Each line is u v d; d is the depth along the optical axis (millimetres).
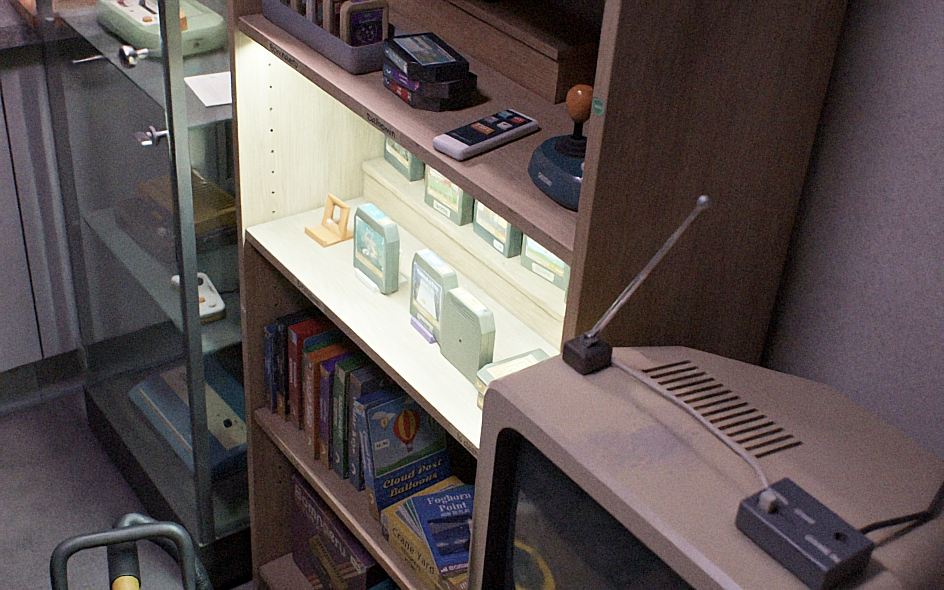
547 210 1158
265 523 2019
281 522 2042
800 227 1281
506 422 986
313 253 1654
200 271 2533
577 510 964
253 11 1541
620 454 919
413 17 1556
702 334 1256
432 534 1593
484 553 1079
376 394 1648
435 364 1458
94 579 2127
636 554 914
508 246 1556
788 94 1143
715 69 1059
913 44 1109
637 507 875
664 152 1071
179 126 1612
